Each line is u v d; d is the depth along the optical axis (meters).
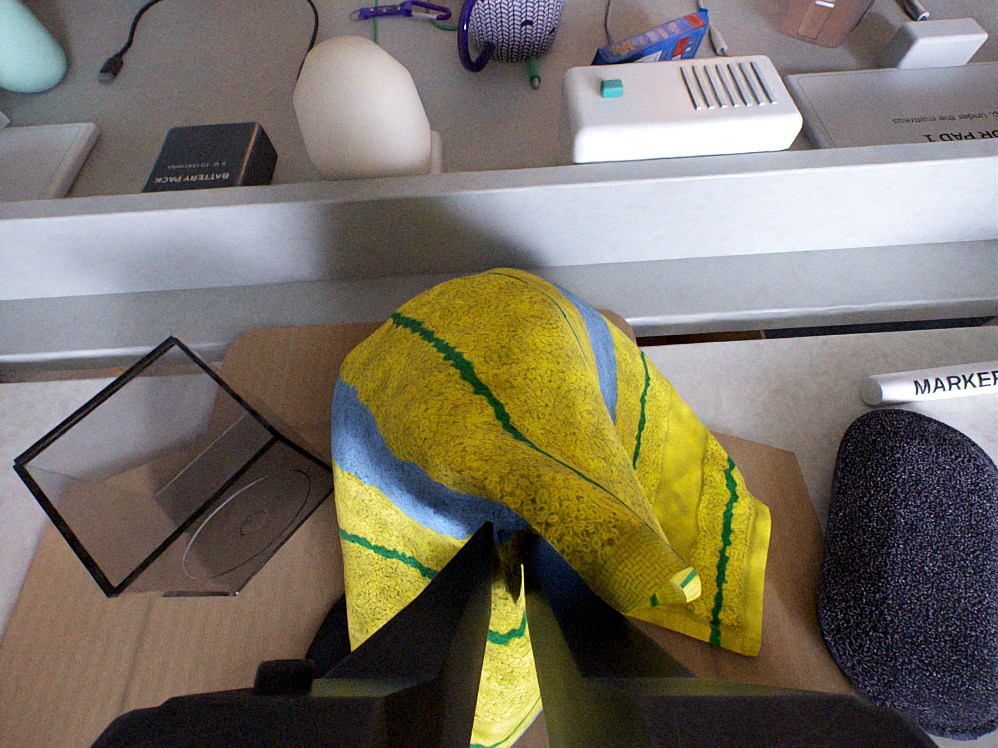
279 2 0.497
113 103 0.422
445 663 0.067
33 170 0.365
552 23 0.403
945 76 0.373
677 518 0.225
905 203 0.273
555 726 0.080
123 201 0.258
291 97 0.415
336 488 0.180
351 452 0.161
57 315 0.310
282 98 0.415
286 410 0.267
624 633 0.071
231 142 0.335
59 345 0.299
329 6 0.489
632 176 0.251
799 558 0.220
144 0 0.512
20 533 0.243
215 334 0.298
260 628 0.215
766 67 0.263
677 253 0.304
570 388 0.128
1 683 0.209
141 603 0.222
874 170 0.249
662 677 0.062
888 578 0.197
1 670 0.212
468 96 0.405
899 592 0.194
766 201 0.266
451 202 0.256
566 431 0.118
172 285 0.311
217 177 0.318
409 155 0.267
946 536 0.204
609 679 0.060
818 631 0.205
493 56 0.423
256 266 0.297
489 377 0.119
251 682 0.205
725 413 0.258
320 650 0.206
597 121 0.247
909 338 0.275
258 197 0.255
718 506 0.224
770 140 0.251
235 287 0.315
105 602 0.223
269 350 0.287
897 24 0.429
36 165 0.368
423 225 0.271
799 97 0.369
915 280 0.295
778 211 0.274
